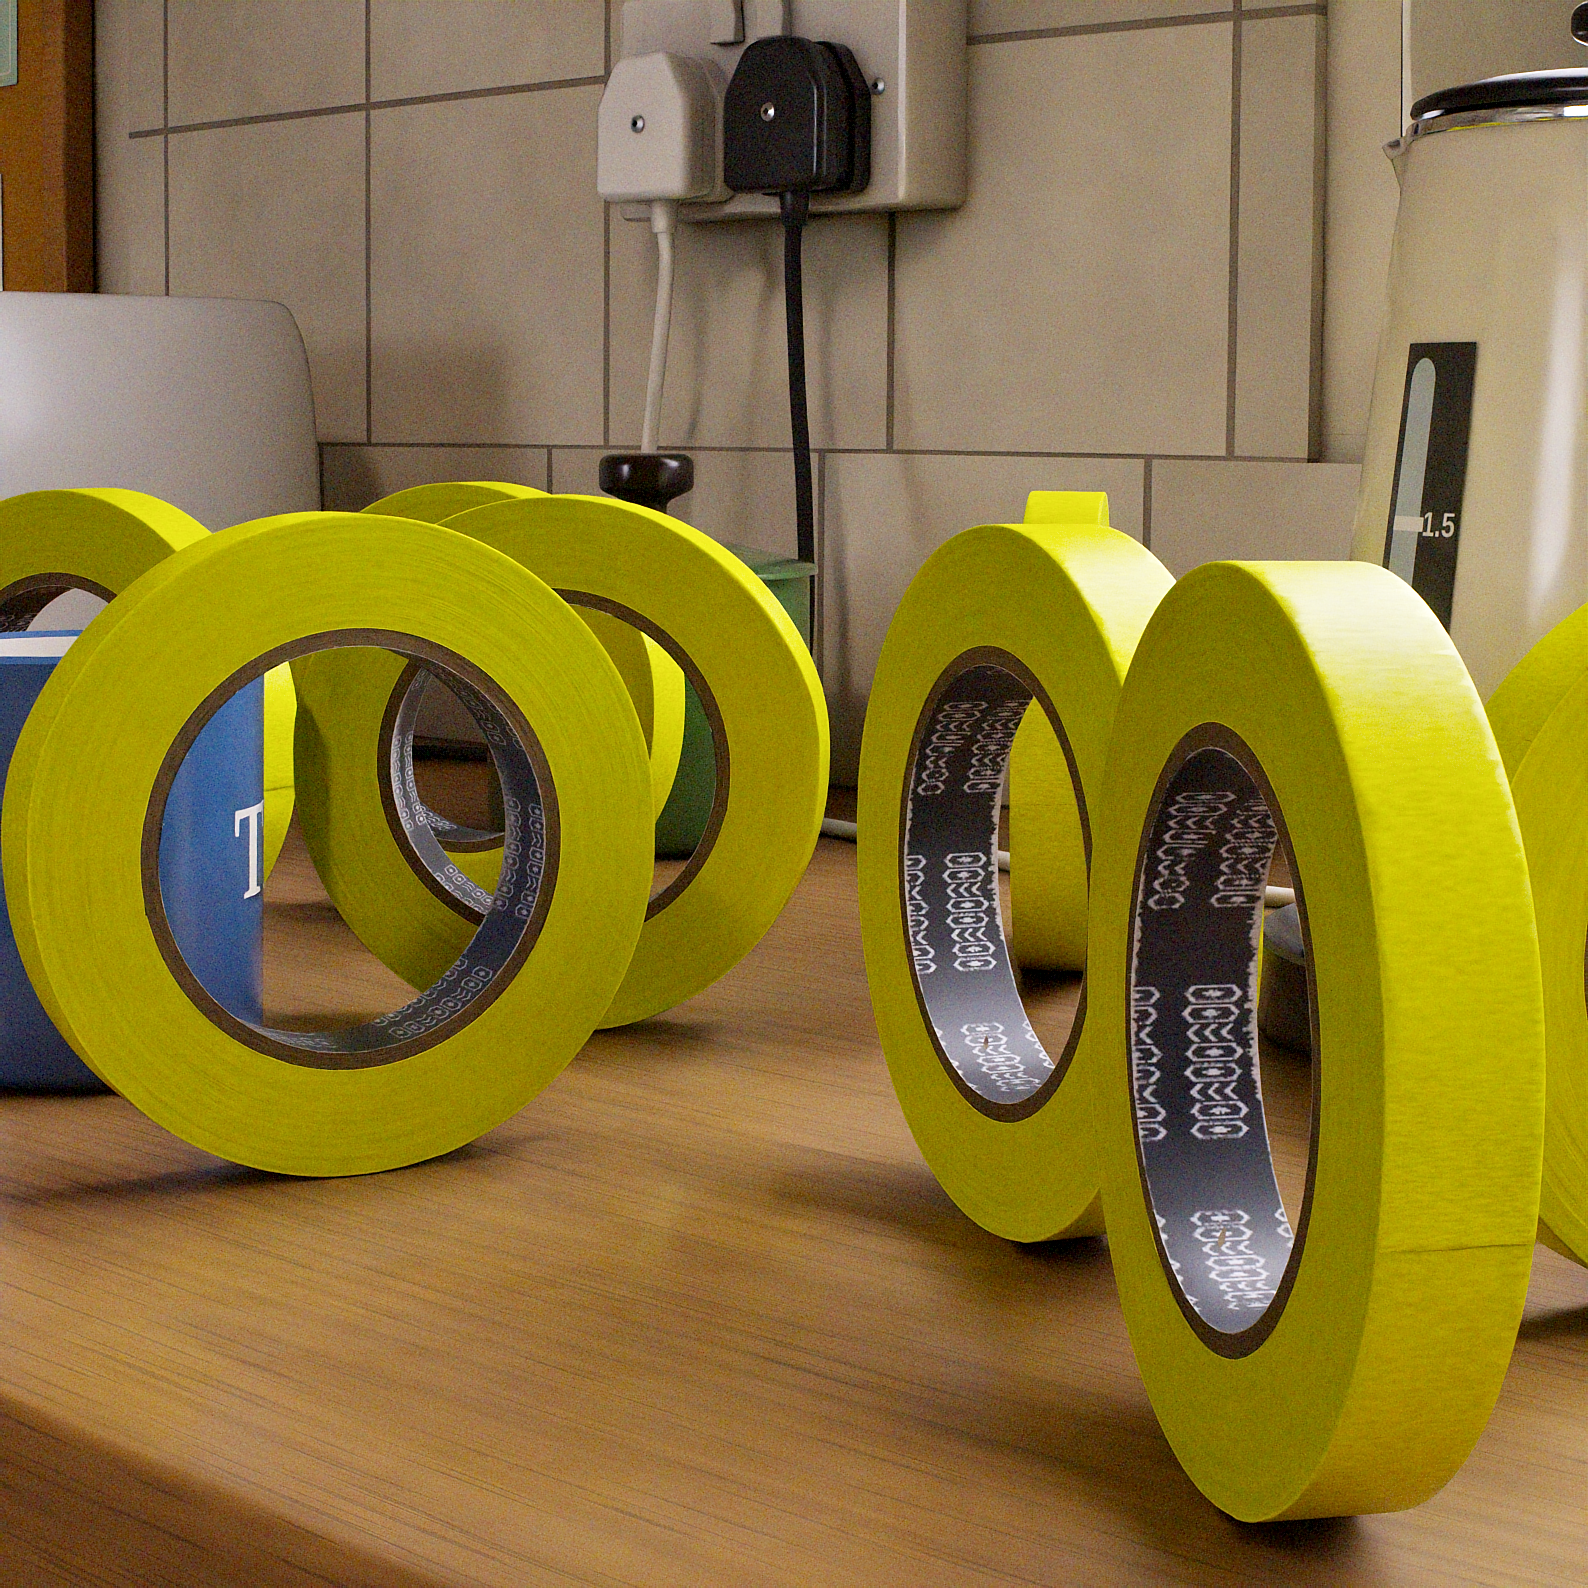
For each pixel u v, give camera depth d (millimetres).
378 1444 391
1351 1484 335
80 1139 556
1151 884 401
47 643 646
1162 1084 406
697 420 1131
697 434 1131
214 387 1089
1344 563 360
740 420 1115
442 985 553
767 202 1047
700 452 1131
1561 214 589
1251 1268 388
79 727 495
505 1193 521
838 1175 536
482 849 792
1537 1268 477
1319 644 332
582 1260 480
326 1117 527
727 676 643
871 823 542
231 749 601
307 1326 443
